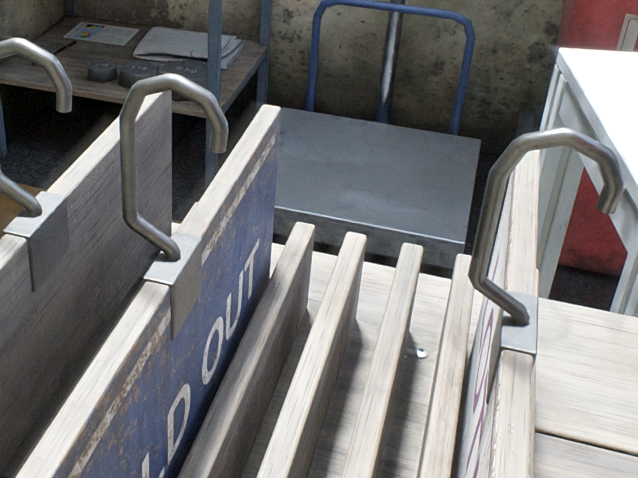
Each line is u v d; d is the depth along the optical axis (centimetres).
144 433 31.7
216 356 40.5
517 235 34.9
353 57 238.9
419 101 239.1
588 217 184.7
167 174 48.8
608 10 160.7
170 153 48.6
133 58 231.6
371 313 53.9
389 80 229.0
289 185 201.6
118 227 43.0
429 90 236.7
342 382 48.7
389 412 43.2
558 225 92.7
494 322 34.9
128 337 29.1
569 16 168.4
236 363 41.0
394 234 187.7
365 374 49.3
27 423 37.0
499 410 26.8
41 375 37.5
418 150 217.6
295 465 37.3
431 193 200.2
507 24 221.9
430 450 36.8
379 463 42.6
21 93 242.7
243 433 41.1
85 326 41.2
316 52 227.9
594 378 51.5
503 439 25.7
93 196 39.3
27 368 36.0
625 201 67.4
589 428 48.1
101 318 43.1
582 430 48.0
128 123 30.4
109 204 41.3
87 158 39.3
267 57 243.3
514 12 219.9
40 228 34.6
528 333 29.7
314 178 204.6
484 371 35.3
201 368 38.2
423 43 231.0
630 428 48.2
